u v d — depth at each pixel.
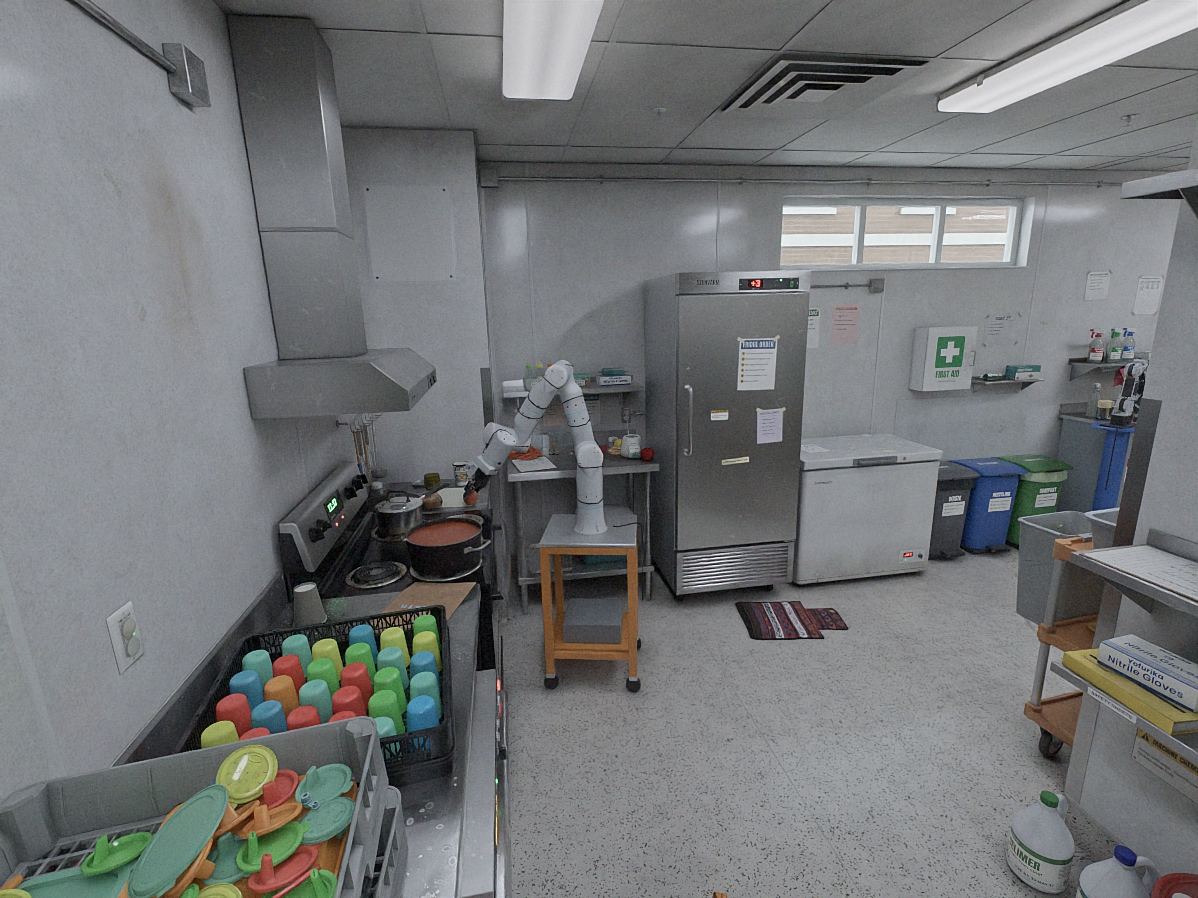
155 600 1.152
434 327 2.918
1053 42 1.933
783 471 3.258
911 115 2.714
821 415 4.061
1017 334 4.178
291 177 1.752
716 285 2.951
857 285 3.862
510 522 3.849
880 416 4.142
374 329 2.872
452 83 2.192
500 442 2.475
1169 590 1.329
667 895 1.756
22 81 0.904
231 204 1.601
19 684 0.829
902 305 3.975
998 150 3.401
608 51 1.945
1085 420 4.193
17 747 0.819
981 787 2.114
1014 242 4.110
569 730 2.459
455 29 1.776
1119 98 2.559
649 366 3.603
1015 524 4.118
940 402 4.195
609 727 2.470
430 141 2.725
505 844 1.085
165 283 1.258
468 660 1.447
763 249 3.721
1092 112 2.748
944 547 3.989
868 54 2.028
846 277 3.860
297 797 0.800
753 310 3.014
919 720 2.460
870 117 2.727
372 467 2.752
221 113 1.576
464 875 0.961
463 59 1.988
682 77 2.193
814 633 3.111
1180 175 1.216
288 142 1.730
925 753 2.280
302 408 1.653
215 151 1.527
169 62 1.291
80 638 0.949
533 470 3.211
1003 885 1.758
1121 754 1.703
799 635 3.105
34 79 0.929
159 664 1.151
